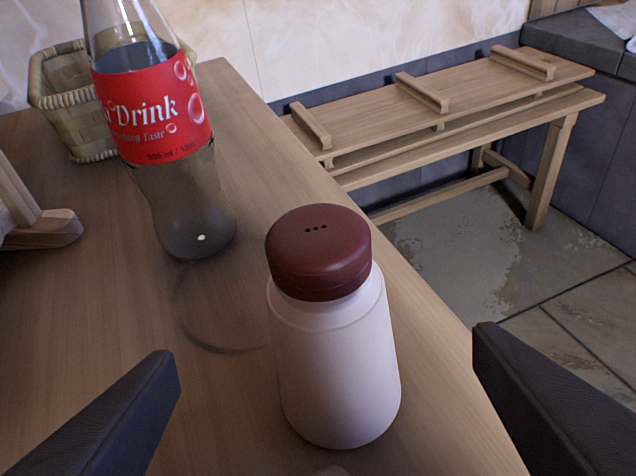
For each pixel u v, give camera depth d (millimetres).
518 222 1412
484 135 1038
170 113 239
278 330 166
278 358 182
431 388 219
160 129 240
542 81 1076
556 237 1340
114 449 73
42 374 256
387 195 1505
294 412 197
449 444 198
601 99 1115
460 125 1060
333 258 141
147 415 86
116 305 291
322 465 198
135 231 350
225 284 292
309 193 359
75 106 408
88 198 398
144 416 85
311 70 1135
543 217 1346
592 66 1140
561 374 75
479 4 1210
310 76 1144
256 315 269
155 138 243
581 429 62
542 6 1280
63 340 273
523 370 78
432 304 258
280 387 201
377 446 201
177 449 212
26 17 847
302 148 416
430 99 1032
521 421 75
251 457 204
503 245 1342
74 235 349
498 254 1316
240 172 398
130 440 79
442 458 193
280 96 1144
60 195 408
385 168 986
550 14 1309
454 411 209
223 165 411
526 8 1277
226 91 549
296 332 157
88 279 314
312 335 155
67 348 268
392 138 985
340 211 158
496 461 190
